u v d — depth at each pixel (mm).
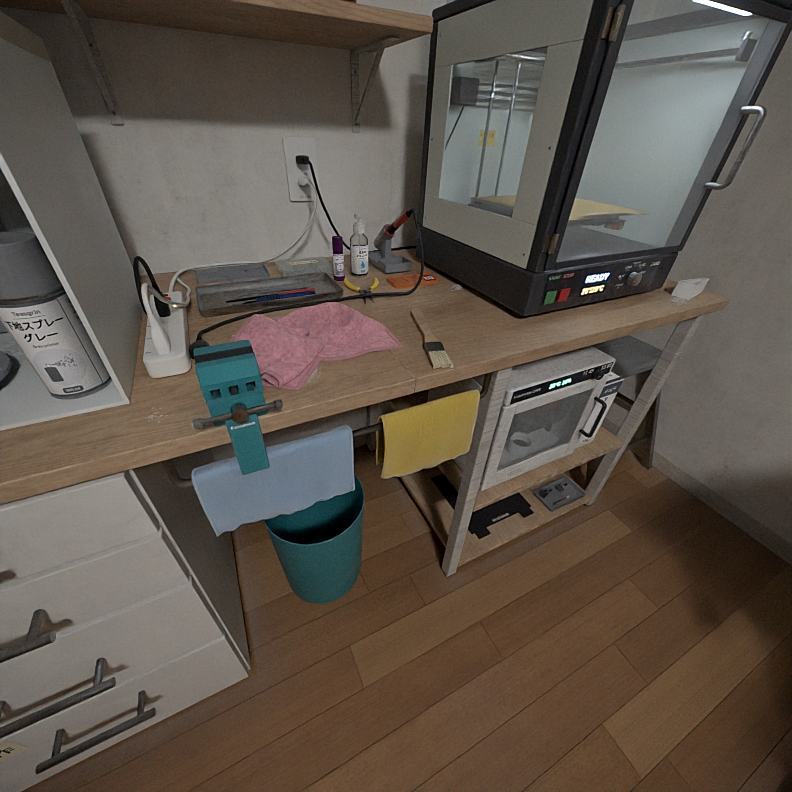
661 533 1116
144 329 552
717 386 1103
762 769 702
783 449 1000
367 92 711
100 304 396
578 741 726
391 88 784
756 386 1019
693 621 914
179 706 682
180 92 646
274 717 740
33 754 562
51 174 355
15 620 407
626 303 704
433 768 688
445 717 749
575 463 932
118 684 565
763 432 1030
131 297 548
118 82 608
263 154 749
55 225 331
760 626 910
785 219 891
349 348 519
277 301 625
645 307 690
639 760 706
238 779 669
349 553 826
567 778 683
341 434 474
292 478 473
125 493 379
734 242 987
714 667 836
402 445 529
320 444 465
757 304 975
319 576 819
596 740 728
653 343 1239
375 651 839
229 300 633
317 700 764
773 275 934
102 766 676
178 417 391
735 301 1015
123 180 677
